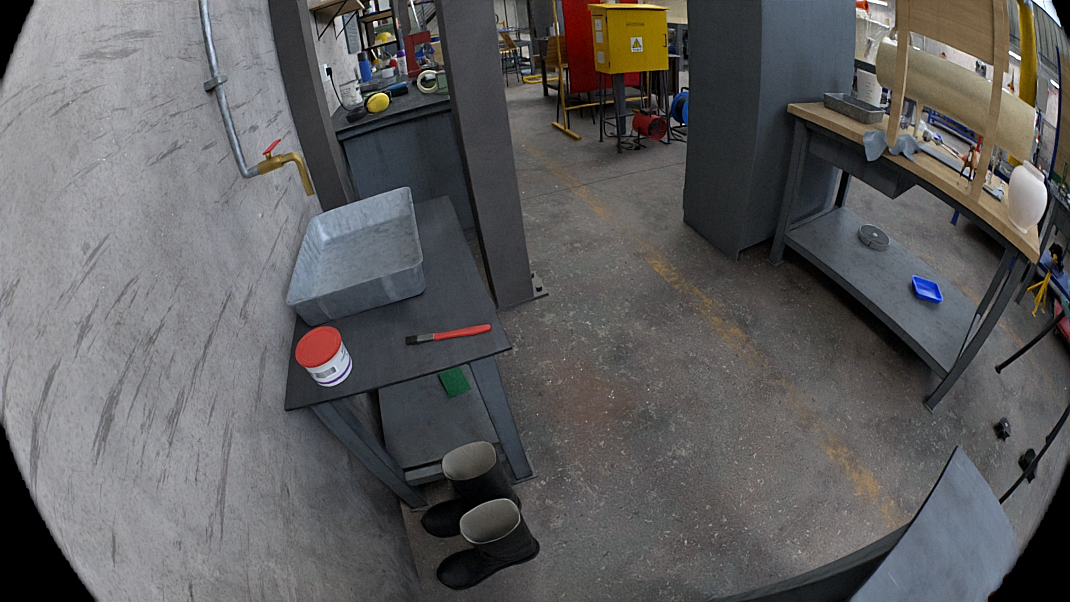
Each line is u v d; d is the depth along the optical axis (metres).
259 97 0.741
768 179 1.510
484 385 0.715
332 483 0.602
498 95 1.160
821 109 1.217
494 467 0.698
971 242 1.485
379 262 0.883
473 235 1.819
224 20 0.510
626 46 2.514
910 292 1.097
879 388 0.978
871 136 0.938
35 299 0.078
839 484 0.758
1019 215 0.409
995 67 0.343
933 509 0.117
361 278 0.836
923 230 1.696
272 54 0.842
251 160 0.672
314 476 0.545
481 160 1.257
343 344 0.614
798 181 1.402
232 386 0.413
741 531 0.750
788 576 0.584
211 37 0.425
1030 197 0.345
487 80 1.121
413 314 0.725
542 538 0.838
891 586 0.089
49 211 0.107
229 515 0.267
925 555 0.090
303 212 1.000
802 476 0.829
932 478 0.593
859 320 1.267
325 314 0.704
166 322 0.299
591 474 0.995
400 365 0.620
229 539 0.239
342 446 0.743
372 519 0.691
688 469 0.956
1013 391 0.585
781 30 1.122
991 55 0.346
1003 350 0.779
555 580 0.728
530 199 2.406
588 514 0.888
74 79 0.117
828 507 0.712
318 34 1.483
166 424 0.236
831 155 1.210
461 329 0.673
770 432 0.989
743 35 1.193
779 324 1.354
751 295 1.514
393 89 1.707
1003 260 0.701
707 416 1.094
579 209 2.246
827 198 1.819
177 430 0.251
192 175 0.419
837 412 0.968
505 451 0.880
